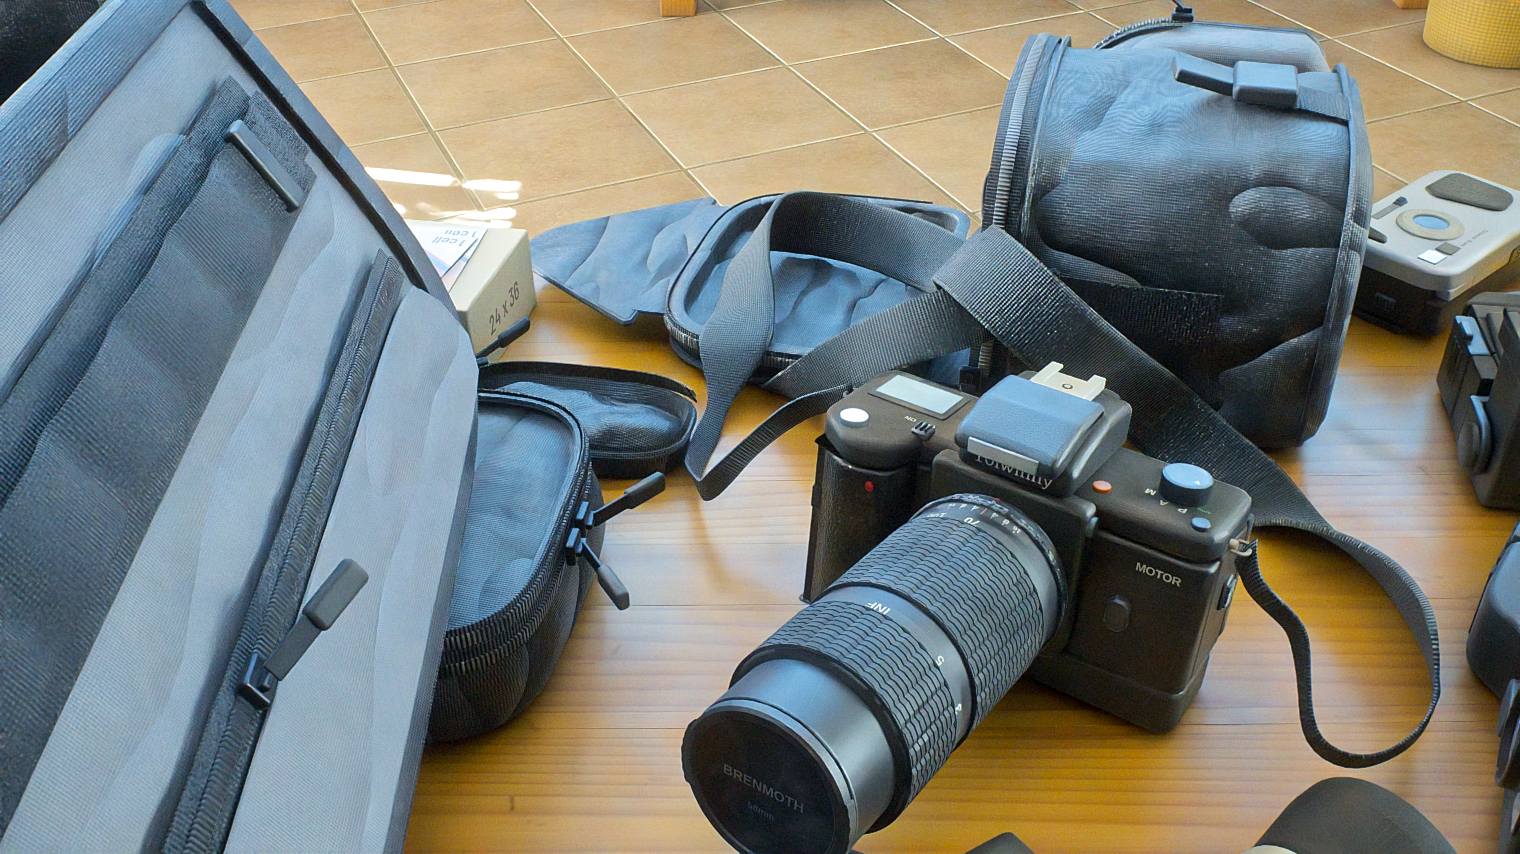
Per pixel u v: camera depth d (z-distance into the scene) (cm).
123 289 42.4
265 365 48.1
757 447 65.1
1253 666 59.4
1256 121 67.2
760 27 260.1
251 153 50.3
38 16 55.6
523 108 231.7
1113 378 66.8
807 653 44.9
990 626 48.6
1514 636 55.3
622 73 243.2
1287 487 67.3
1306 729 53.1
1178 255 66.4
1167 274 66.7
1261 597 52.6
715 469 65.1
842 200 85.5
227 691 38.4
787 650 45.3
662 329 82.2
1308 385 67.8
